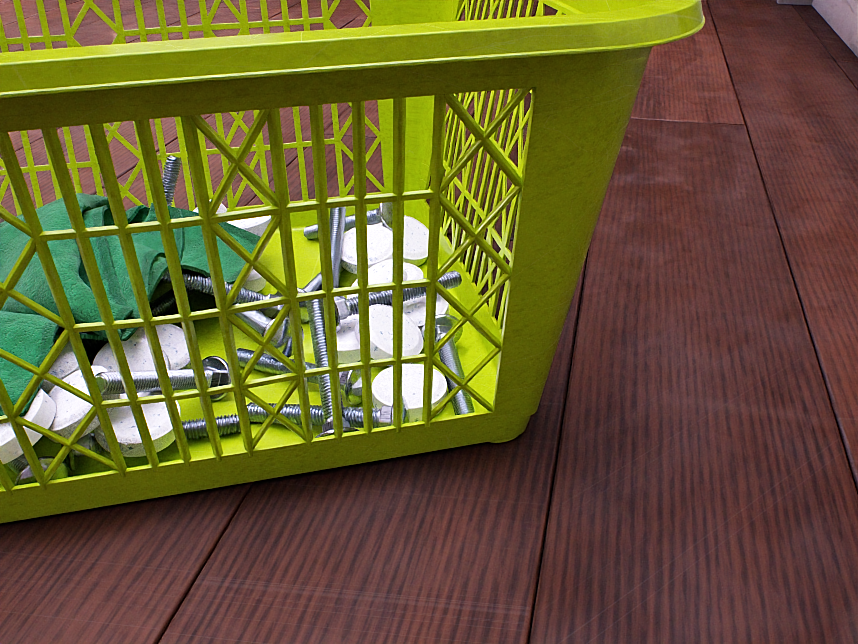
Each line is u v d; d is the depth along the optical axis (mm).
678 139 716
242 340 438
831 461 356
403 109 246
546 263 300
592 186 285
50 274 254
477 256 442
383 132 548
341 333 421
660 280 497
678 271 507
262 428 326
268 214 260
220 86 225
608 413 387
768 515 329
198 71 209
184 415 383
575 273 314
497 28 221
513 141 392
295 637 283
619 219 574
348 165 671
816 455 359
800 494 338
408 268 482
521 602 295
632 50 254
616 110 268
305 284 490
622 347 435
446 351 404
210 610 293
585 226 298
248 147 242
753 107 794
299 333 298
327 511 335
